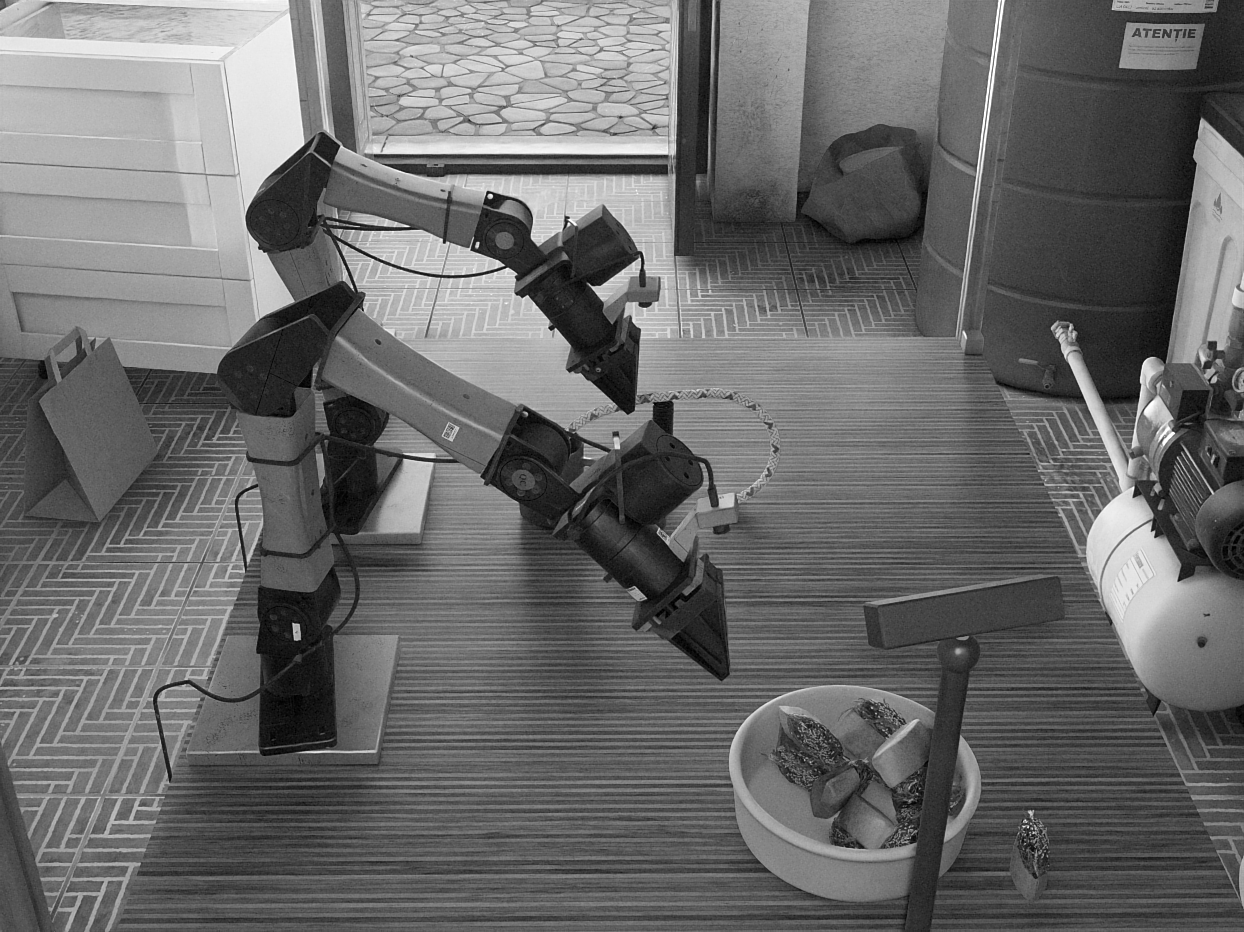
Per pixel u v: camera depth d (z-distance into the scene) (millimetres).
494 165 5111
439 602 1696
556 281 1689
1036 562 1765
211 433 3597
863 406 2091
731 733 1507
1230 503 2418
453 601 1697
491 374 2171
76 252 3500
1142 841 1380
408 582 1729
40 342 3646
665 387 2138
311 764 1467
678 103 4186
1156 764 1469
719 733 1507
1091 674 1588
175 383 3815
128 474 3389
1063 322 3642
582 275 1651
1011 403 3731
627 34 6660
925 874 1049
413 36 6610
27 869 1021
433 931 1288
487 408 1313
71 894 2353
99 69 3255
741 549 1788
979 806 1419
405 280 4364
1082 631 1651
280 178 1615
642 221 4757
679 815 1408
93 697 2761
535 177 5096
